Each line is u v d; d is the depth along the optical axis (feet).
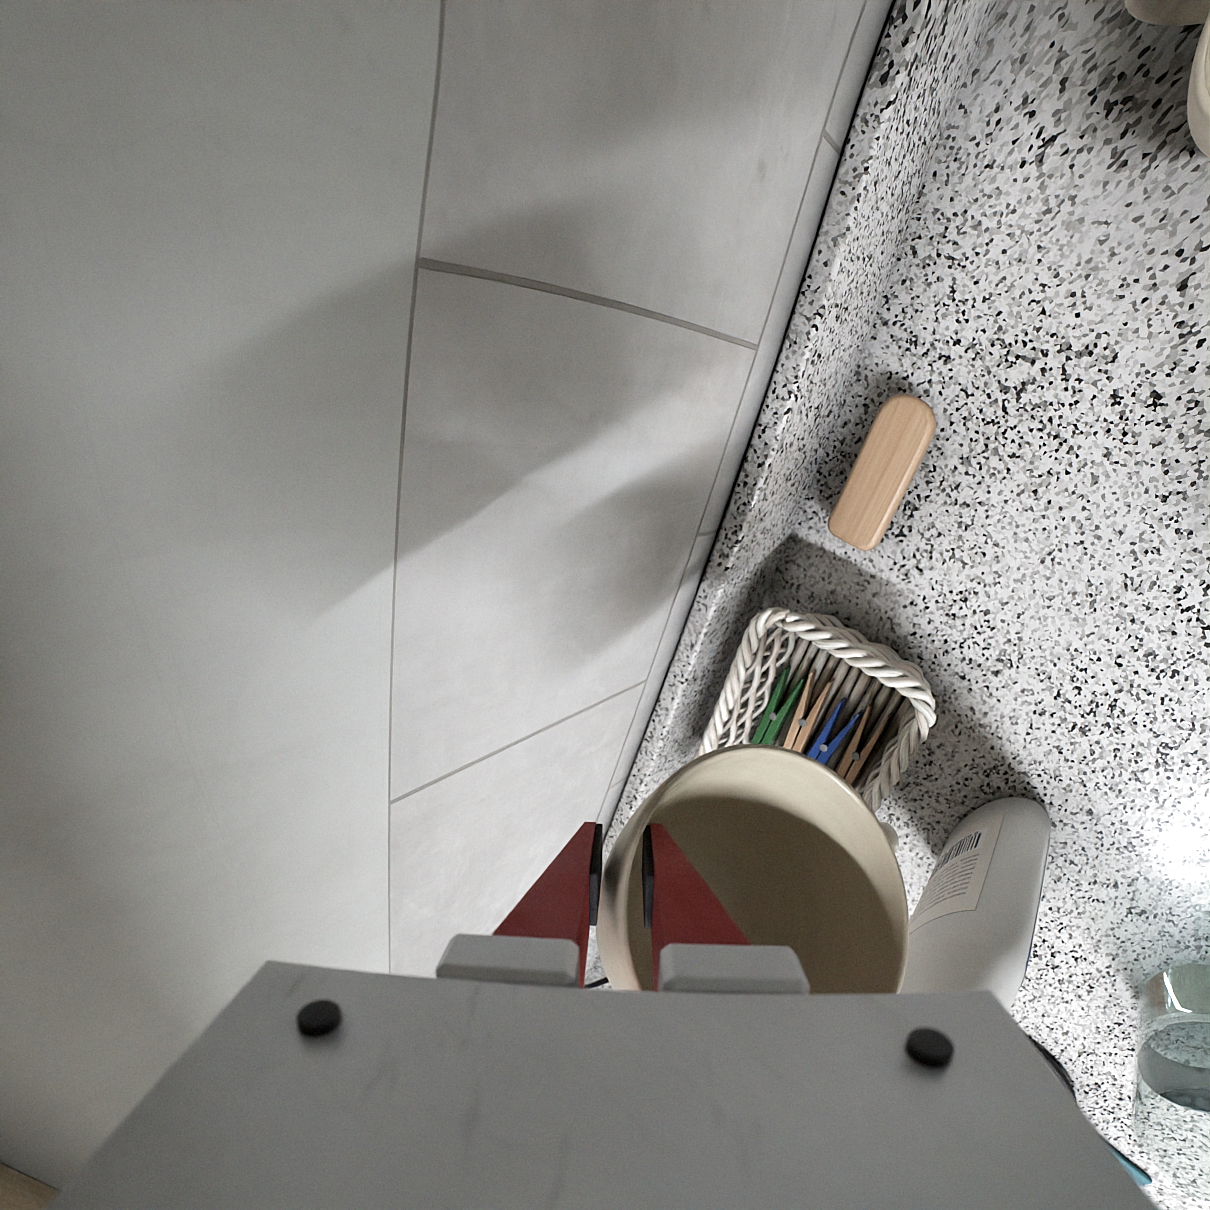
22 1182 0.661
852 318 0.868
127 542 0.408
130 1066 0.749
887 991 0.542
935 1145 0.171
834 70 0.567
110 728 0.482
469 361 0.527
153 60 0.246
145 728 0.509
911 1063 0.209
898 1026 0.230
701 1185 0.169
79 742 0.466
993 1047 0.209
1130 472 0.739
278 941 0.850
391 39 0.304
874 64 0.590
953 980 0.737
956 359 0.864
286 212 0.340
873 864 0.599
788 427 0.934
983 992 0.243
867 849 0.602
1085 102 0.617
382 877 0.959
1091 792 0.958
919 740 0.987
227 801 0.632
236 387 0.398
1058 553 0.872
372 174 0.359
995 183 0.702
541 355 0.579
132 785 0.530
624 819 1.572
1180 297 0.621
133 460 0.376
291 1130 0.191
